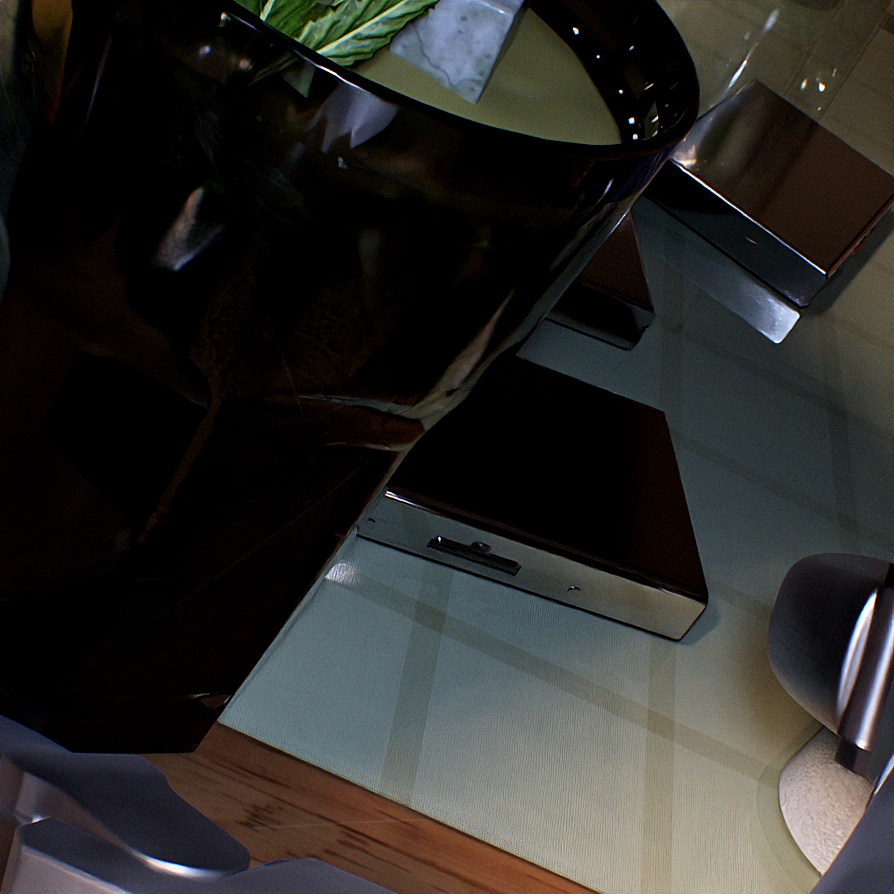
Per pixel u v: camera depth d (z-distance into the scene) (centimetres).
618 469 36.9
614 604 34.9
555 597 34.7
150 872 13.6
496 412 36.3
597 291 42.4
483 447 35.2
